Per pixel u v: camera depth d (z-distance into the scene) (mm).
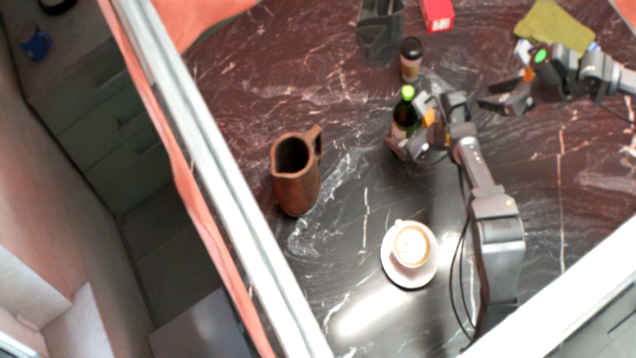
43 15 1735
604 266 413
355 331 1356
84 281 1581
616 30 1425
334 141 1469
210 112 1544
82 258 1661
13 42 1731
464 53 1472
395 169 1428
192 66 1588
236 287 496
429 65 1478
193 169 1513
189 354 1826
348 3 1559
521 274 1324
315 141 1349
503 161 1390
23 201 1318
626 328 2116
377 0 1478
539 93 1043
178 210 2512
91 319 1376
